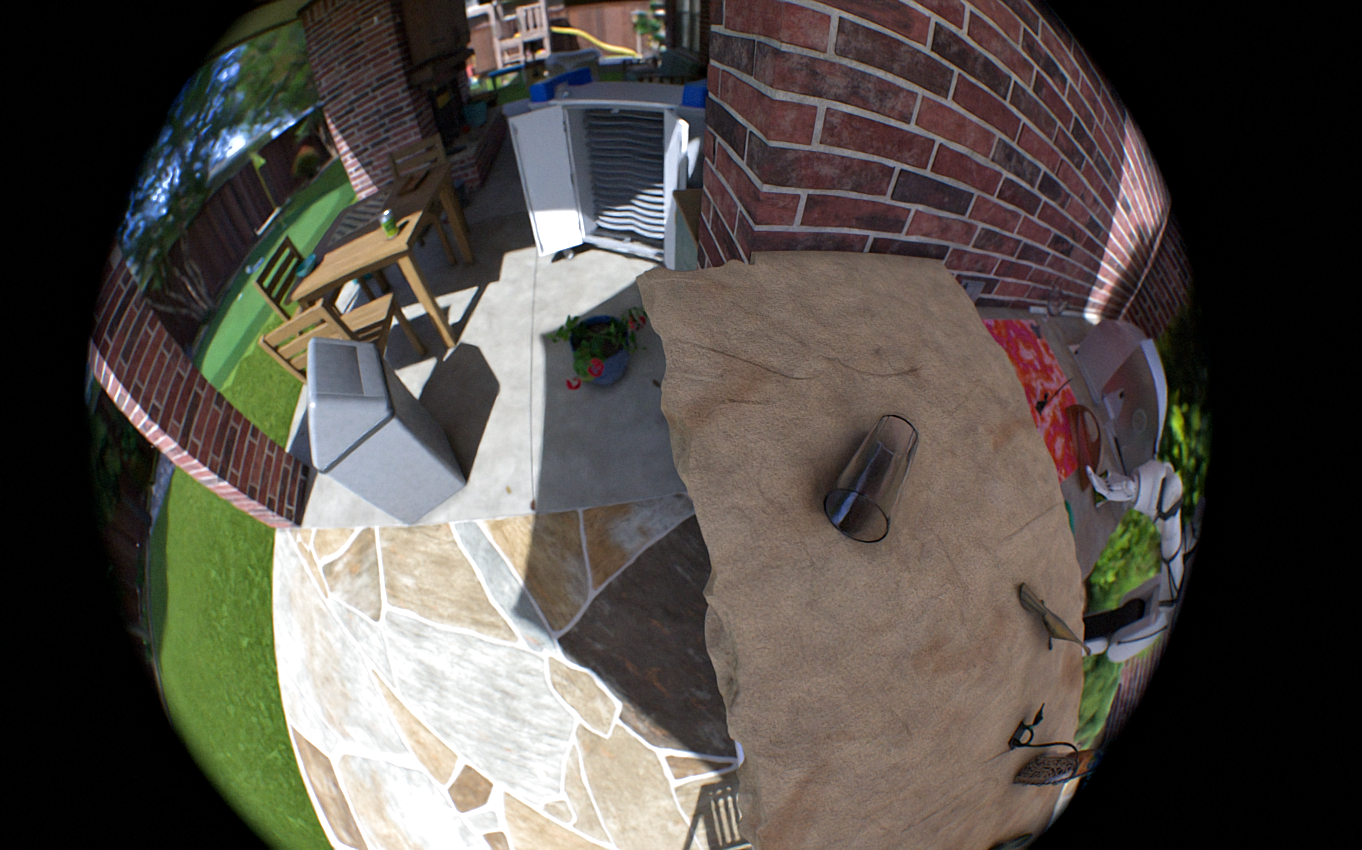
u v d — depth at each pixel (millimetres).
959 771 181
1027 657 236
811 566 351
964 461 394
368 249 1309
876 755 232
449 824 742
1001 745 175
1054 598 266
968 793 150
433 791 834
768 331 499
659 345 1899
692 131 1284
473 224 2585
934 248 591
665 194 1617
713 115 571
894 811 179
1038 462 380
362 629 1197
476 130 2905
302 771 627
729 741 1037
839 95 342
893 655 291
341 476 997
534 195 1727
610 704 1130
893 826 164
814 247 591
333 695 987
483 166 2922
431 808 775
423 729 1002
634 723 1092
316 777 648
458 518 1485
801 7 229
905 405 439
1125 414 436
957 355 483
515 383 1812
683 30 3480
